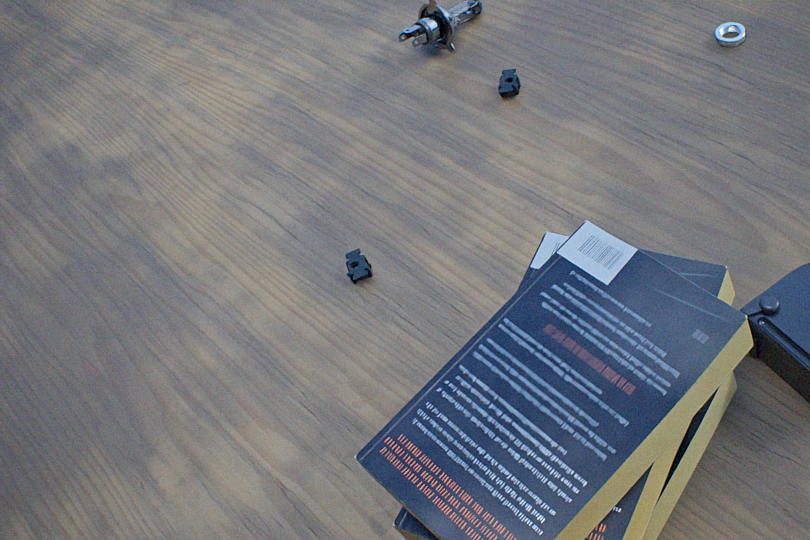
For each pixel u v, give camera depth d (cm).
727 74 77.1
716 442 57.8
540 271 54.8
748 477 55.8
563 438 48.9
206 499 65.9
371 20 95.8
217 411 70.5
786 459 55.7
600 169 74.6
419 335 69.6
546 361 51.6
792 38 77.6
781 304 58.8
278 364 71.7
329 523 62.1
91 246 86.6
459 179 78.3
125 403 73.6
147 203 88.1
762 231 66.6
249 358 72.8
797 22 78.7
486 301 69.8
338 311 73.2
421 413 52.0
